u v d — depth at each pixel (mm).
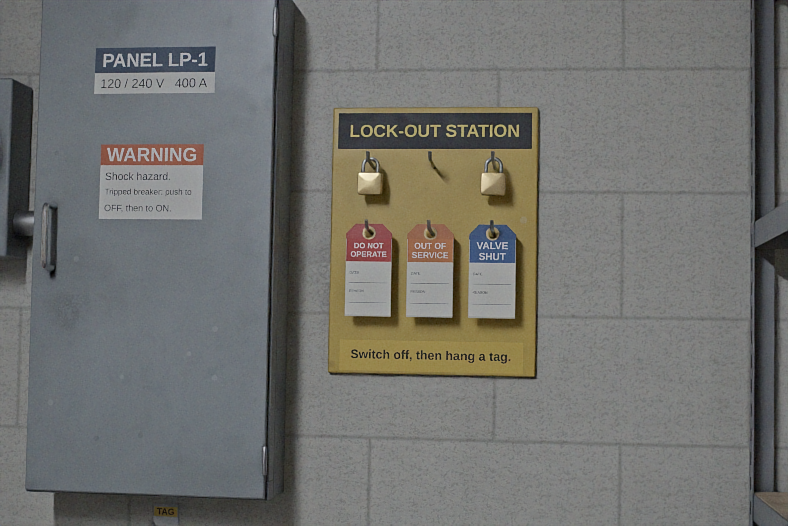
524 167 2184
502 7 2217
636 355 2154
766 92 2131
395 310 2196
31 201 2302
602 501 2146
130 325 2126
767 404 2101
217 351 2106
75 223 2149
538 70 2203
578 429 2158
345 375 2212
